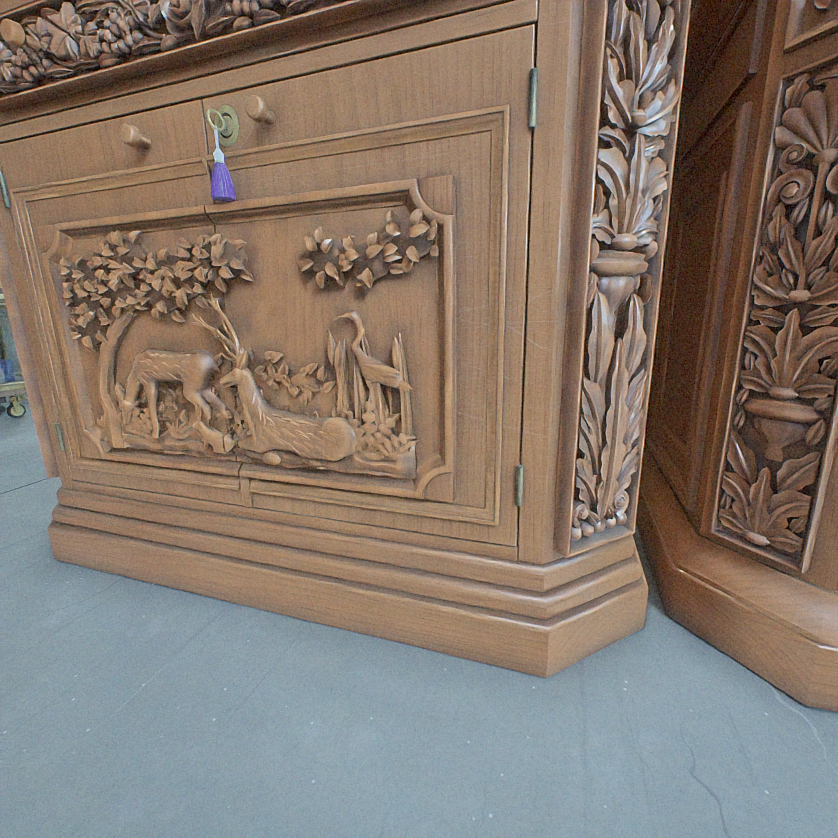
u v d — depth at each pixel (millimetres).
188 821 390
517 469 506
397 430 546
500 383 487
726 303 553
